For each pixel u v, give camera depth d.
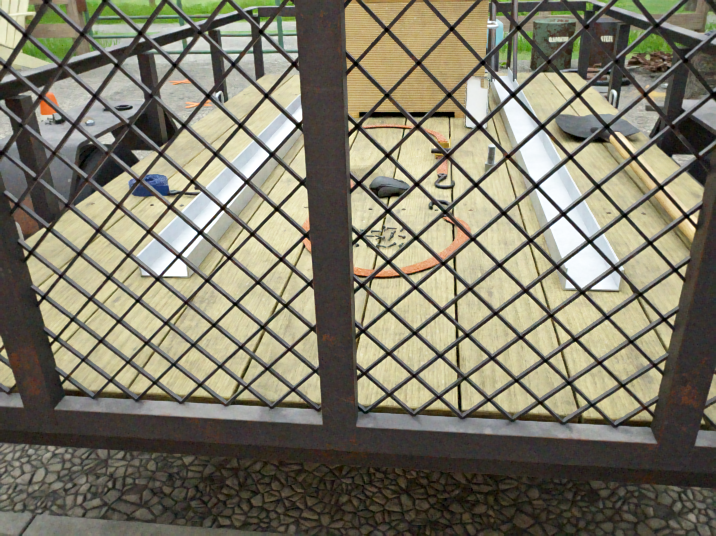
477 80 1.914
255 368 0.858
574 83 2.604
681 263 0.637
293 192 0.650
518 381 0.721
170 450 0.852
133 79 0.617
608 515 1.252
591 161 1.649
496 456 0.745
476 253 1.164
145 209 1.417
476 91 1.930
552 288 1.039
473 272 1.095
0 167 1.553
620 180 1.509
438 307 0.690
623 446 0.717
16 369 0.769
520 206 1.376
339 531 1.229
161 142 1.933
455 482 1.337
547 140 1.718
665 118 0.577
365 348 0.894
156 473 1.384
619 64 0.561
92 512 1.288
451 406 0.749
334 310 0.680
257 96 2.528
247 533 1.227
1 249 0.694
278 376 0.758
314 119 0.590
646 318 0.948
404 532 1.225
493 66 2.527
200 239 1.153
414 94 2.097
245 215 1.367
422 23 1.997
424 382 0.739
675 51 0.551
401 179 1.557
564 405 0.770
